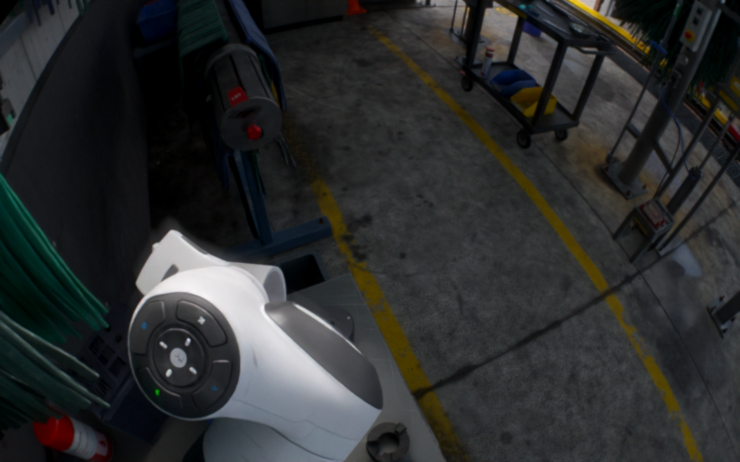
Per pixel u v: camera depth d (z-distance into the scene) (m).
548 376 1.613
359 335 0.711
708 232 2.191
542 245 1.990
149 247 1.772
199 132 2.339
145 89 2.431
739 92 1.110
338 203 2.053
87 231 1.004
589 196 2.224
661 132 1.889
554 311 1.786
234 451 0.237
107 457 0.530
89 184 1.092
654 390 1.570
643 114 2.934
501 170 2.268
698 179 1.617
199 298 0.199
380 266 1.865
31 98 0.657
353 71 2.772
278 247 1.839
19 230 0.262
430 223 2.016
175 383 0.190
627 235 2.082
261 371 0.210
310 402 0.232
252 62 1.016
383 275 1.841
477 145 2.375
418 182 2.164
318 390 0.235
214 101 0.951
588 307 1.806
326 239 1.929
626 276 1.922
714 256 2.072
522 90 2.249
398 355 1.642
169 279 0.217
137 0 2.419
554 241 2.010
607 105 2.895
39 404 0.270
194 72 1.129
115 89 1.603
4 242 0.269
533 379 1.605
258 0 2.849
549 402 1.549
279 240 1.826
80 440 0.455
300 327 0.253
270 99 0.906
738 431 1.401
